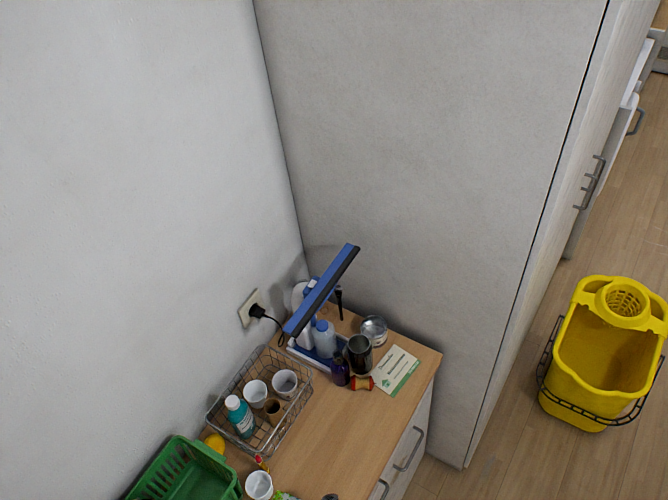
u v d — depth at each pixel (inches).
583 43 27.78
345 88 38.86
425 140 38.31
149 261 38.41
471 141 36.18
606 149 84.46
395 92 36.67
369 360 54.57
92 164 31.20
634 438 83.22
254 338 56.84
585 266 104.13
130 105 32.00
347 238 52.86
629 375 82.12
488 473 81.97
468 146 36.62
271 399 51.67
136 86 31.87
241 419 49.93
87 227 32.55
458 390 63.43
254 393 55.74
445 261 47.09
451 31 31.25
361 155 43.08
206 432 54.10
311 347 57.50
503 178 36.98
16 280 29.66
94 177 31.66
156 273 39.53
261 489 49.90
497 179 37.33
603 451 82.44
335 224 52.22
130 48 30.56
